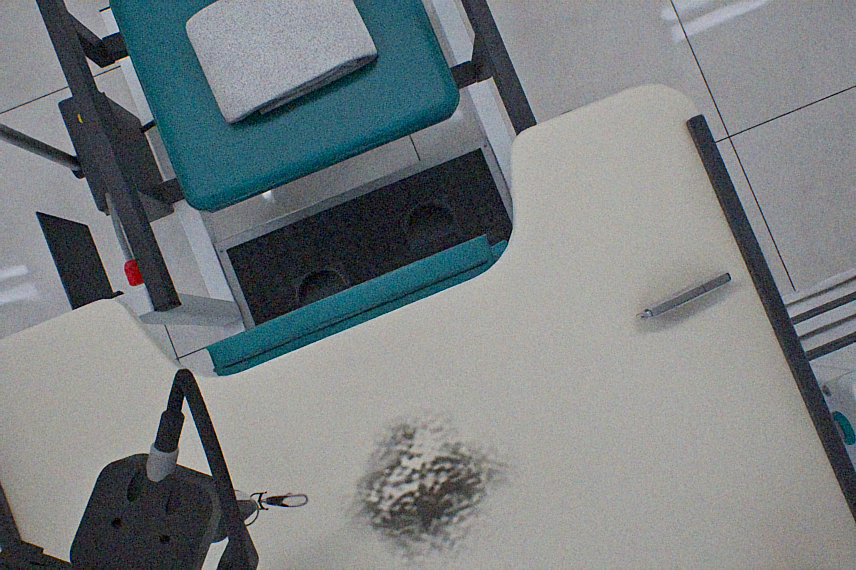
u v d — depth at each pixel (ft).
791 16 5.300
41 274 5.227
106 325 1.929
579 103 5.274
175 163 3.708
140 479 1.016
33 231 5.241
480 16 3.436
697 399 1.916
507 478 1.908
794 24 5.297
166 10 3.730
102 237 5.238
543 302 1.929
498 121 4.938
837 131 5.260
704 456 1.909
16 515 1.907
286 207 5.245
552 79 5.283
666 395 1.917
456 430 1.914
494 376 1.920
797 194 5.239
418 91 3.708
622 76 5.283
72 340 1.928
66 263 3.124
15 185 5.257
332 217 4.906
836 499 1.903
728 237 1.936
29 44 5.306
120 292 3.446
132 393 1.921
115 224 4.163
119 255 5.232
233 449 1.913
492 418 1.915
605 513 1.903
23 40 5.307
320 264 4.891
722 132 5.262
